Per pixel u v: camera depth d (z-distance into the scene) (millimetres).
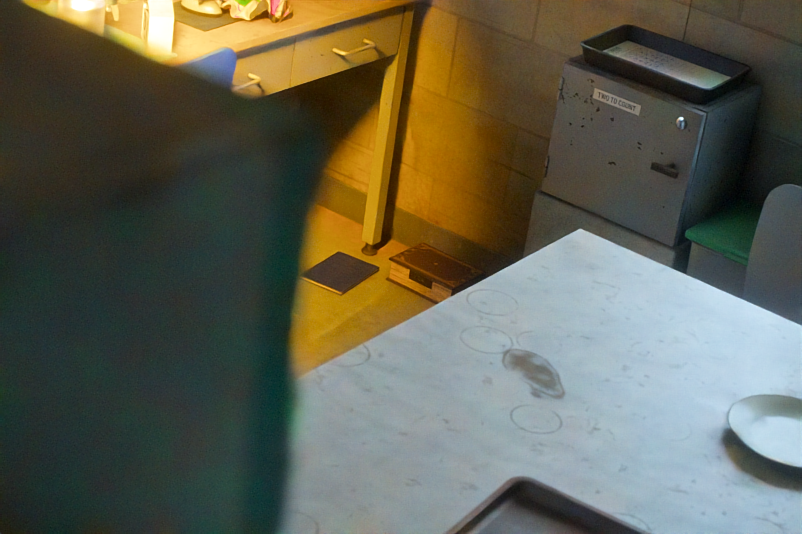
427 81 4228
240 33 3575
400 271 4208
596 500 2148
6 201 318
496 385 2380
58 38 402
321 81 4453
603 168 3604
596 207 3645
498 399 2345
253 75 3622
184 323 366
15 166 333
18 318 320
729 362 2538
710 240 3476
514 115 4091
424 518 2061
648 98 3480
